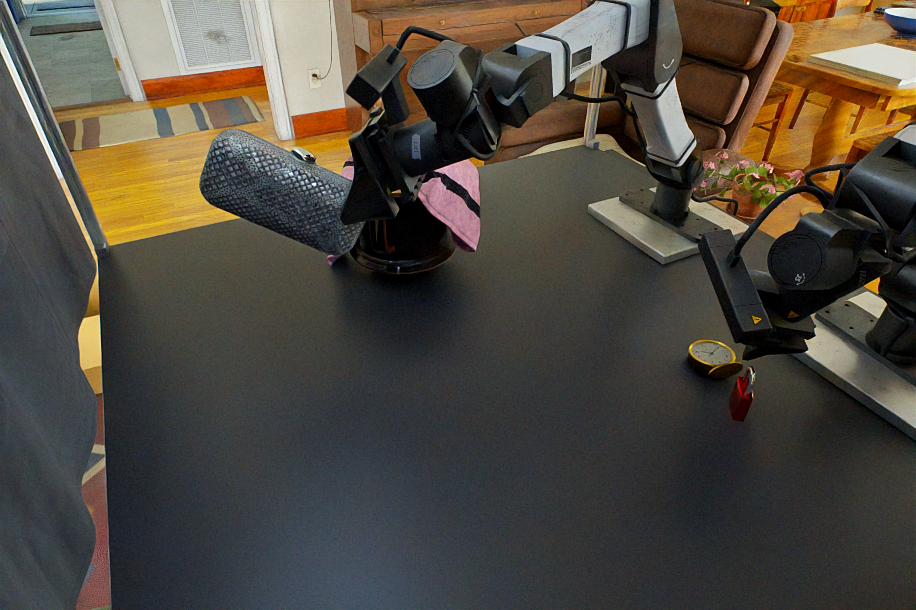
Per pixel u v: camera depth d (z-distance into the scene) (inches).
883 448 26.89
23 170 30.41
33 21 259.25
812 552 22.83
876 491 25.05
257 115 162.86
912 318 28.63
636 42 29.03
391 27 122.19
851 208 22.92
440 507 24.39
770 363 31.43
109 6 158.37
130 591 21.56
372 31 120.63
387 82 23.91
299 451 26.69
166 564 22.39
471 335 33.25
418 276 37.96
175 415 28.41
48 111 34.53
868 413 28.60
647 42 29.48
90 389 28.50
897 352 29.82
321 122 151.48
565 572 22.17
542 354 31.97
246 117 161.59
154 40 167.70
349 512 24.20
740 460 26.33
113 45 165.49
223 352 32.06
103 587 57.23
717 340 32.94
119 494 24.86
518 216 44.40
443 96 22.92
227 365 31.23
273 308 35.22
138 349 32.24
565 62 26.40
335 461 26.25
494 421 28.14
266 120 160.88
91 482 66.89
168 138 150.32
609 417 28.36
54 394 24.20
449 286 37.07
